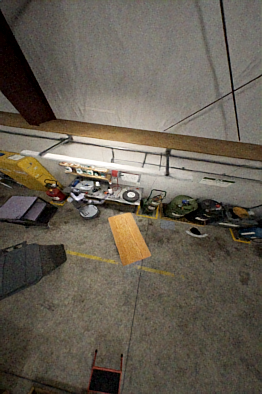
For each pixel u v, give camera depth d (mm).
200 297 2107
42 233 2727
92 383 1337
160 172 1379
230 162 1728
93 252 2514
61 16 1230
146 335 1752
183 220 3106
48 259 1739
